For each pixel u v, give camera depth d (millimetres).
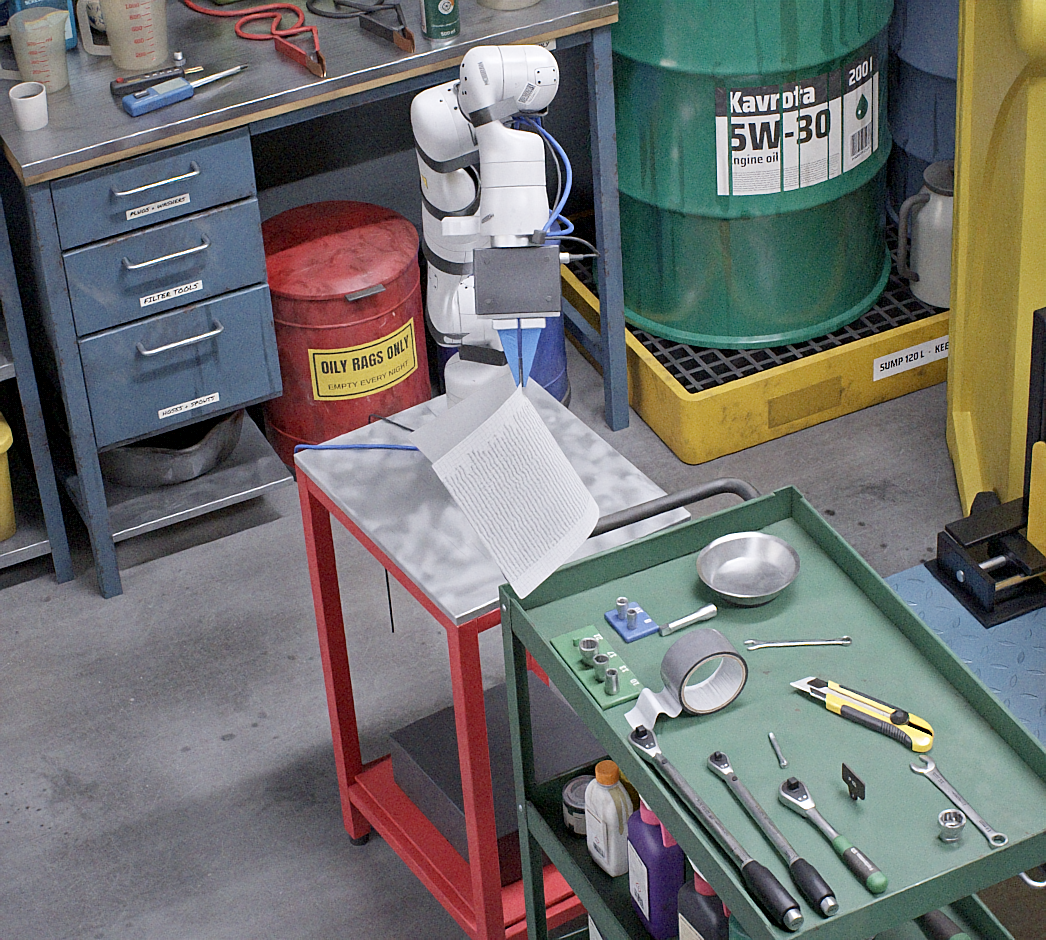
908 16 5126
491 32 4576
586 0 4653
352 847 4298
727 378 5040
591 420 5206
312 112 4516
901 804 3095
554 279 2954
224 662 4687
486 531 2999
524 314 2967
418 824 4116
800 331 5104
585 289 5307
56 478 5156
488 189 2938
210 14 4691
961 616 3796
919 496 4952
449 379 3659
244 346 4701
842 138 4918
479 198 3362
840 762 3159
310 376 4935
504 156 2924
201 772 4461
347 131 5237
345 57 4534
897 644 3324
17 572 4926
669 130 4881
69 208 4406
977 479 4833
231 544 4957
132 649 4729
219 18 4684
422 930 4141
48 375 4897
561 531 3051
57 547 4845
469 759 3705
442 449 3054
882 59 4951
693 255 5016
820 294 5082
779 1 4695
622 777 3594
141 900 4226
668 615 3396
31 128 4395
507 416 2963
